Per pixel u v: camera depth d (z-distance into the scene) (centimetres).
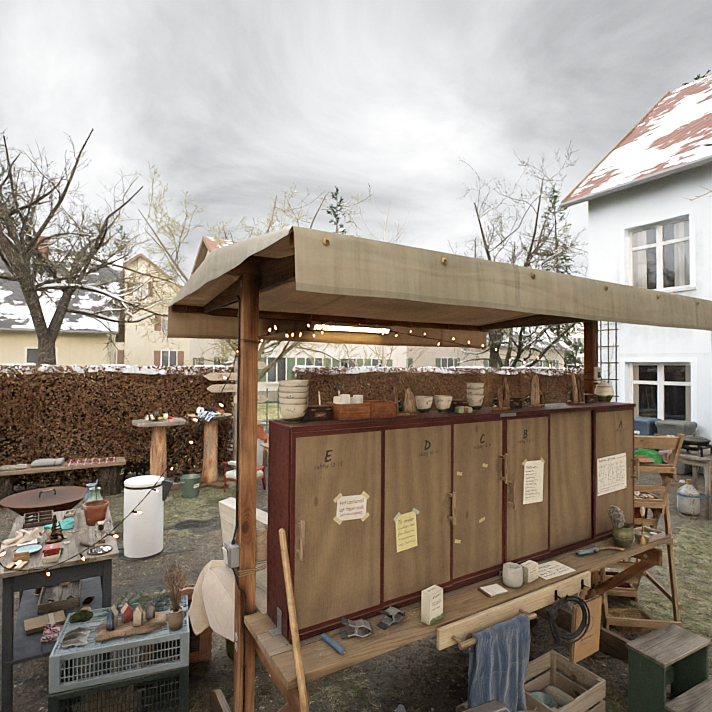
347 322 322.0
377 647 160.6
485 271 145.7
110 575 255.0
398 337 352.8
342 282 118.3
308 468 167.2
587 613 215.7
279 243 141.8
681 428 762.8
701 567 413.5
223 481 699.5
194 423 735.1
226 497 623.7
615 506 248.3
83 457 648.5
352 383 881.2
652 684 224.2
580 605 207.0
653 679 223.8
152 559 423.4
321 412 185.2
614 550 246.9
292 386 173.4
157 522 433.3
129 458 674.4
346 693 251.6
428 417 197.7
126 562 416.2
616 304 183.2
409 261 129.7
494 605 190.9
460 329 377.4
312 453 168.2
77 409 662.2
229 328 285.3
